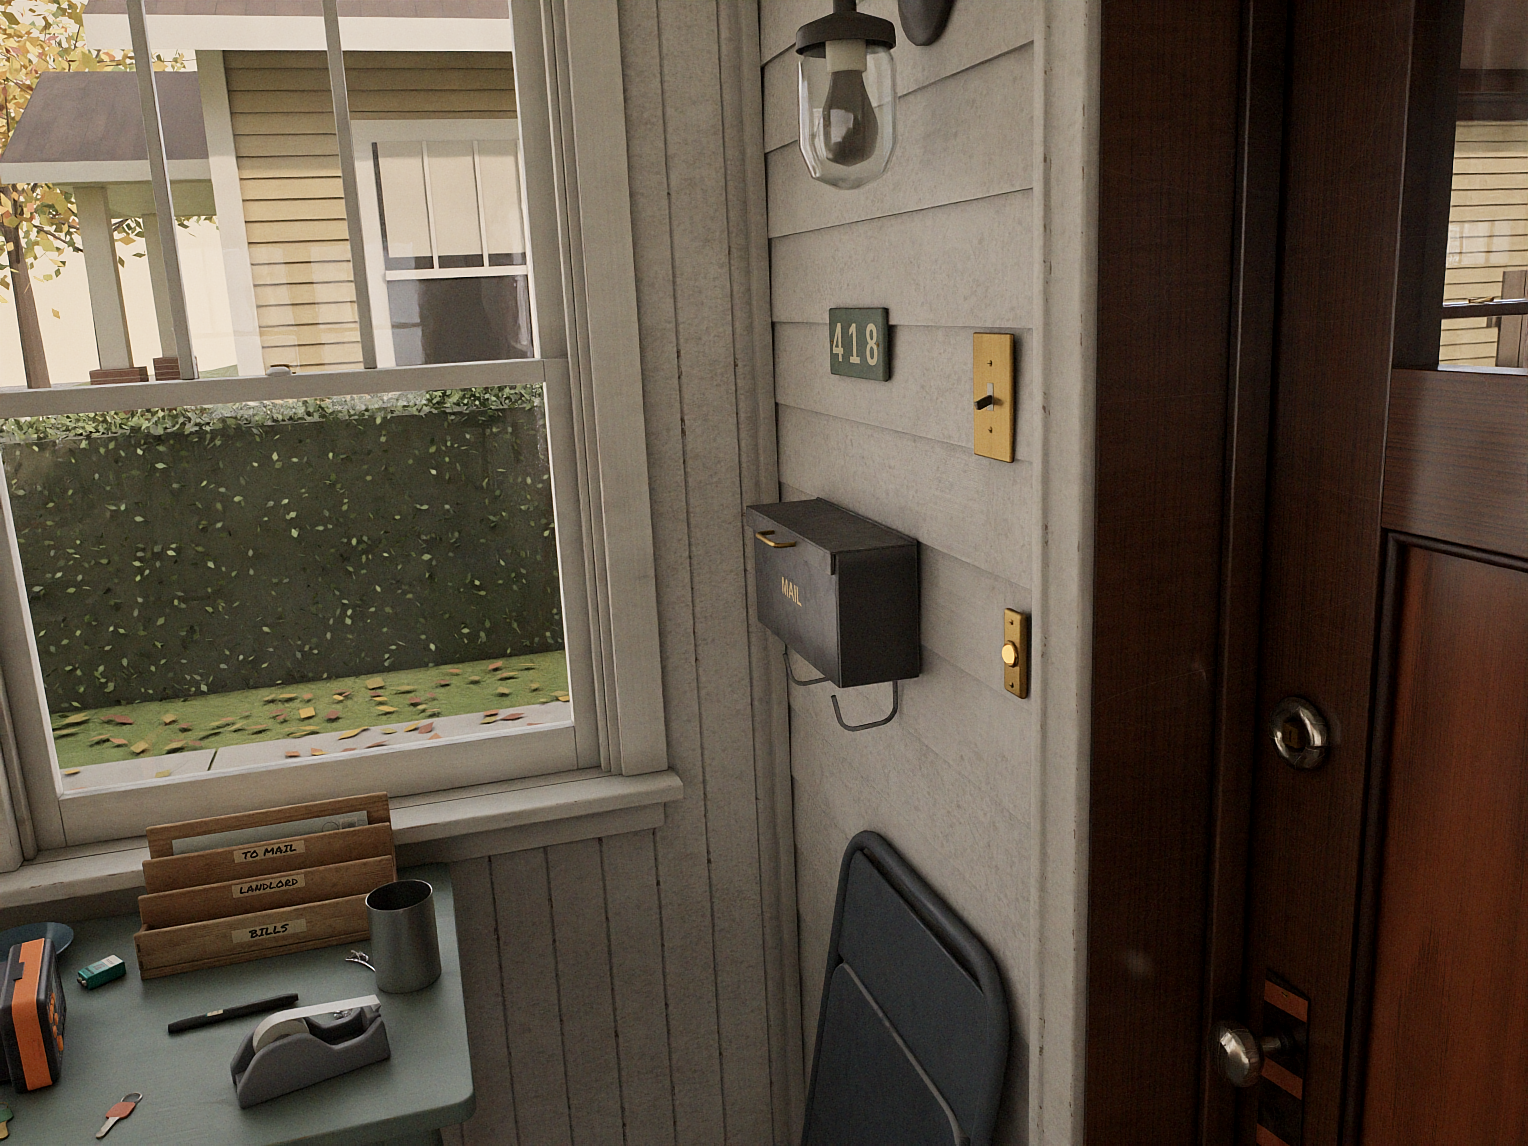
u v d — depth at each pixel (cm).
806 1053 196.0
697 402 172.0
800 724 179.8
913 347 126.2
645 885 184.7
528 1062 185.0
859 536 132.7
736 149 166.5
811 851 179.8
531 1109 186.8
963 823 126.4
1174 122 89.9
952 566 122.9
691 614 178.2
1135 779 100.9
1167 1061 108.1
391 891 142.5
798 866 188.5
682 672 179.6
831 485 154.0
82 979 141.8
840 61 110.3
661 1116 193.7
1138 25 87.5
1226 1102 109.6
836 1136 151.4
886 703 143.4
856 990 148.5
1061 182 92.0
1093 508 95.0
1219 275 93.6
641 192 164.0
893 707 139.3
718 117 164.9
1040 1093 111.2
